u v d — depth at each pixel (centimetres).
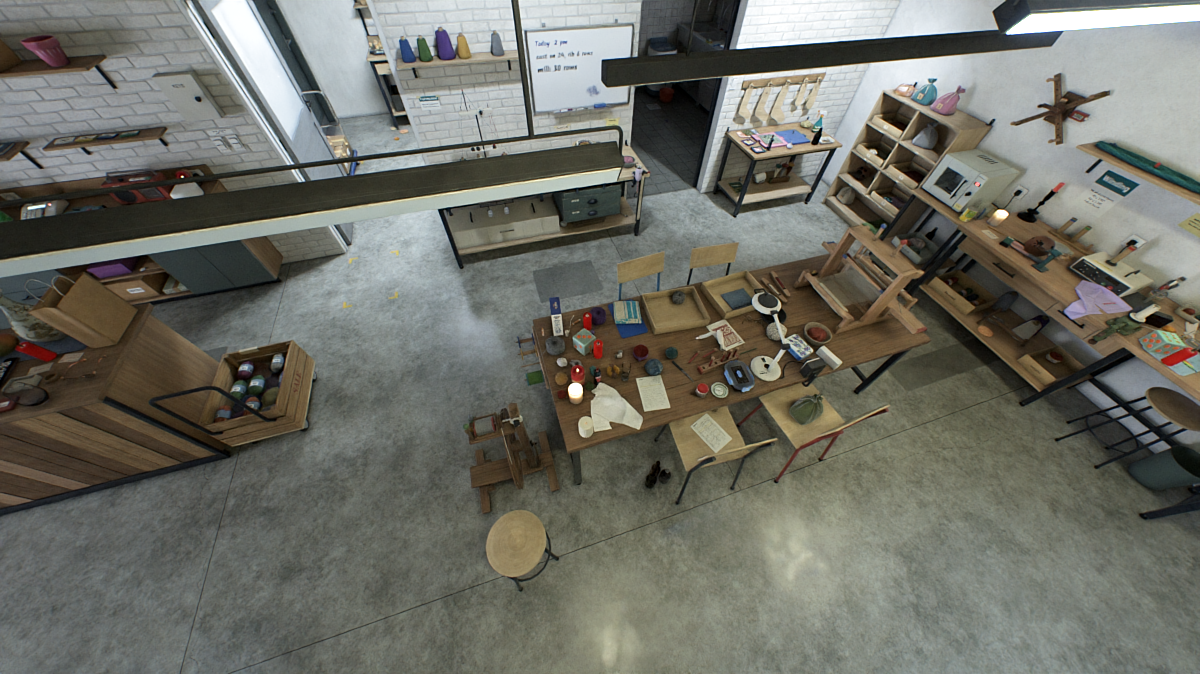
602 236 411.9
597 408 204.1
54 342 201.9
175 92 252.0
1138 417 272.7
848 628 206.9
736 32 346.2
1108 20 81.0
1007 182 307.4
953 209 324.5
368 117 575.6
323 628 201.1
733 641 202.3
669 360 224.8
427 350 313.6
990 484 257.2
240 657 192.9
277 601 207.7
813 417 226.7
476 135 338.8
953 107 324.7
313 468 252.3
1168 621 211.7
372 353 310.3
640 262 271.1
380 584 213.8
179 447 230.6
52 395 183.3
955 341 334.0
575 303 350.2
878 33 382.5
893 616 210.7
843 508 245.4
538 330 236.2
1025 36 135.1
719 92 389.4
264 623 201.6
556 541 229.6
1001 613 212.6
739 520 239.5
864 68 407.6
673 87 679.8
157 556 218.9
